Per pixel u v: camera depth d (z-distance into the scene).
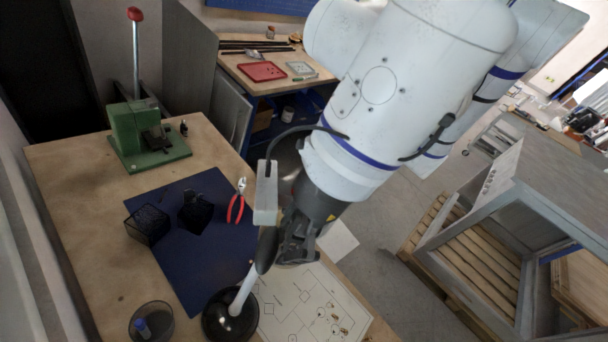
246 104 1.368
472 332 1.785
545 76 10.508
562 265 2.463
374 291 1.745
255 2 1.848
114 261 0.639
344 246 1.903
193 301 0.636
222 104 1.558
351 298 0.784
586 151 4.002
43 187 0.703
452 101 0.188
